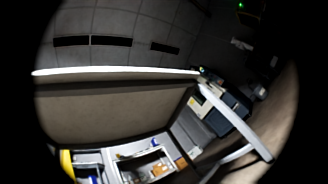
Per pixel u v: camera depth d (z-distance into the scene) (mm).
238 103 1255
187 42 3078
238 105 1230
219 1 1924
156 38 2430
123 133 574
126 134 605
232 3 1573
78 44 1314
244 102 1293
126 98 396
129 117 492
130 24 1817
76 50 1377
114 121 445
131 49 2262
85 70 225
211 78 1663
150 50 2585
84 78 233
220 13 2075
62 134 250
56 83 158
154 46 2521
